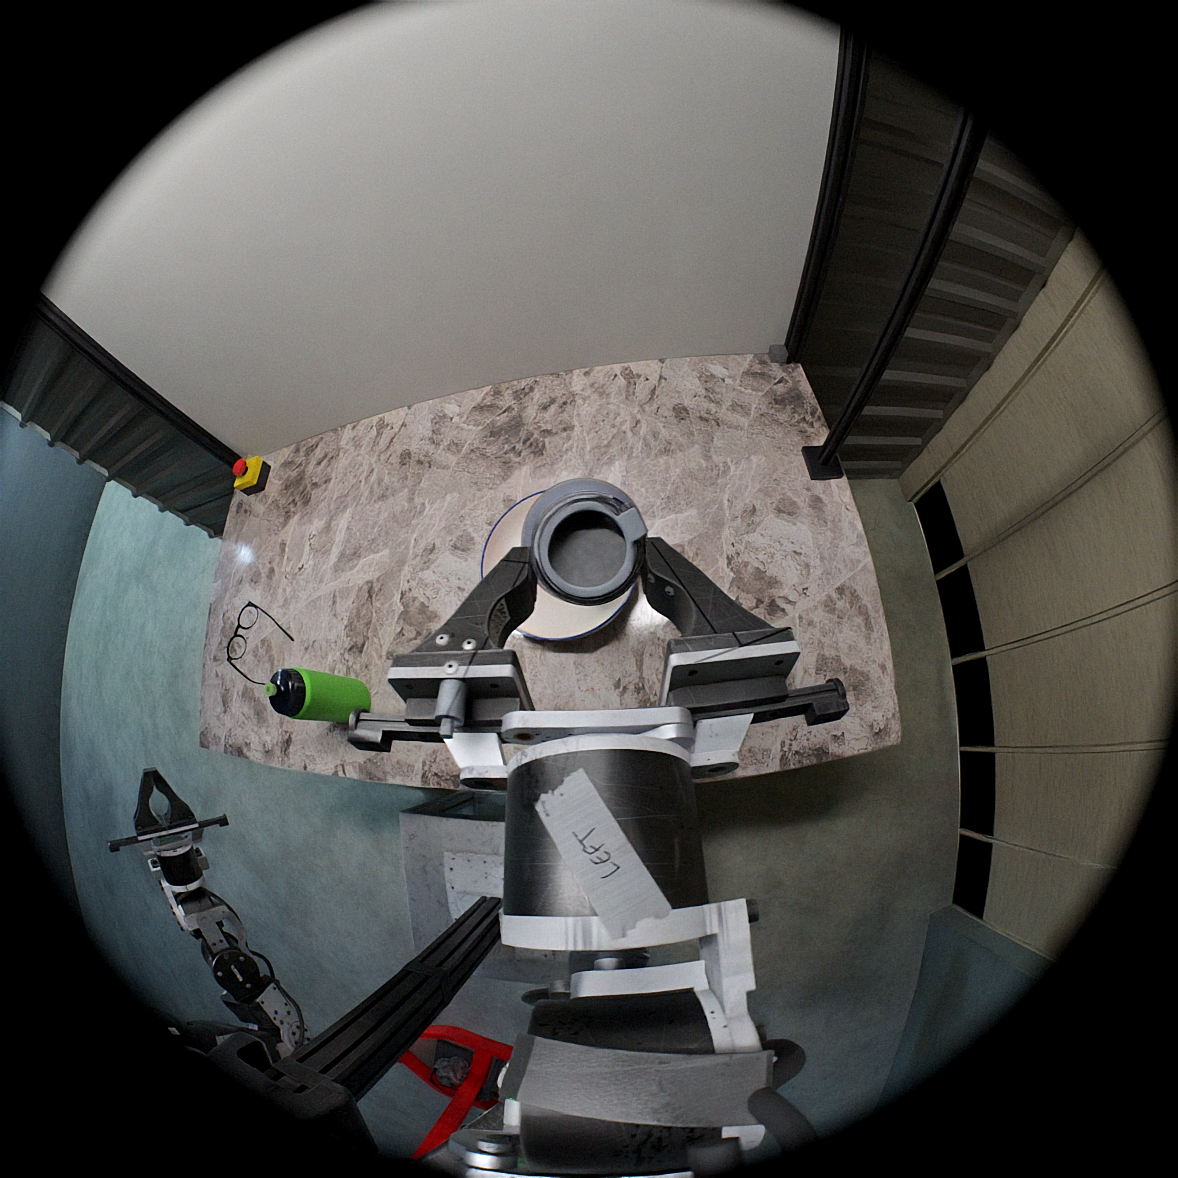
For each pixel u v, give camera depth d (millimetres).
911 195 367
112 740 1587
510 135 314
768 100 245
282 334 541
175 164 181
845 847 985
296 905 1158
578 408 710
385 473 741
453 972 430
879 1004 722
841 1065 636
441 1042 887
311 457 802
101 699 1715
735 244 474
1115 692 379
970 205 328
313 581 698
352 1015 267
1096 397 374
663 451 658
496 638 163
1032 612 693
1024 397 612
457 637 149
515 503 671
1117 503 376
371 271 477
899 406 926
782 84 218
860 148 321
